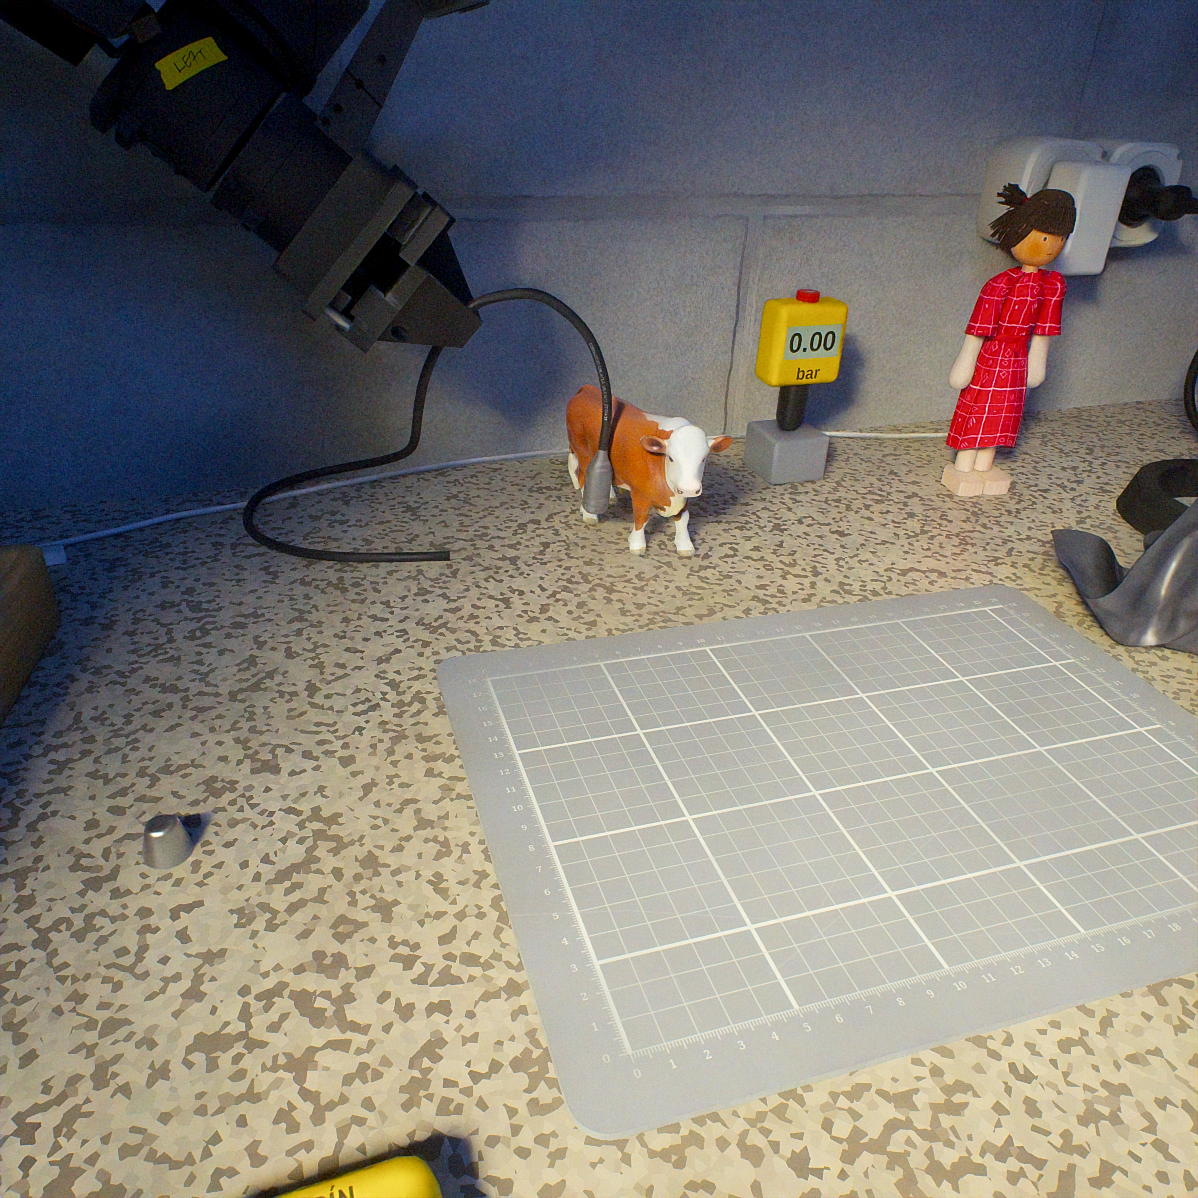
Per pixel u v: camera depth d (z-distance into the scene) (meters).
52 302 0.517
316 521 0.536
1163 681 0.431
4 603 0.376
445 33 0.520
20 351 0.522
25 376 0.529
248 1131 0.237
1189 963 0.290
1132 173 0.677
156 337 0.543
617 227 0.604
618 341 0.642
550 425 0.654
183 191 0.513
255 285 0.548
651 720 0.384
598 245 0.606
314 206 0.403
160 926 0.290
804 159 0.626
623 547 0.524
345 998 0.271
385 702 0.393
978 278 0.719
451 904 0.303
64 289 0.516
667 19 0.556
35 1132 0.235
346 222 0.396
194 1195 0.224
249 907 0.298
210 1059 0.254
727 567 0.509
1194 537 0.429
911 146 0.648
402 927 0.294
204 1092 0.246
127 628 0.433
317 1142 0.236
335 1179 0.211
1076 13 0.643
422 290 0.426
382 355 0.592
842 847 0.327
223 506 0.540
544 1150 0.236
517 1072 0.254
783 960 0.285
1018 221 0.537
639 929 0.293
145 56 0.368
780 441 0.594
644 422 0.490
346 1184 0.209
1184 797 0.357
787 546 0.534
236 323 0.554
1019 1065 0.262
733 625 0.450
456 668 0.410
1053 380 0.794
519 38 0.534
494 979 0.279
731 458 0.646
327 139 0.405
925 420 0.767
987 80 0.644
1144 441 0.712
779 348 0.571
